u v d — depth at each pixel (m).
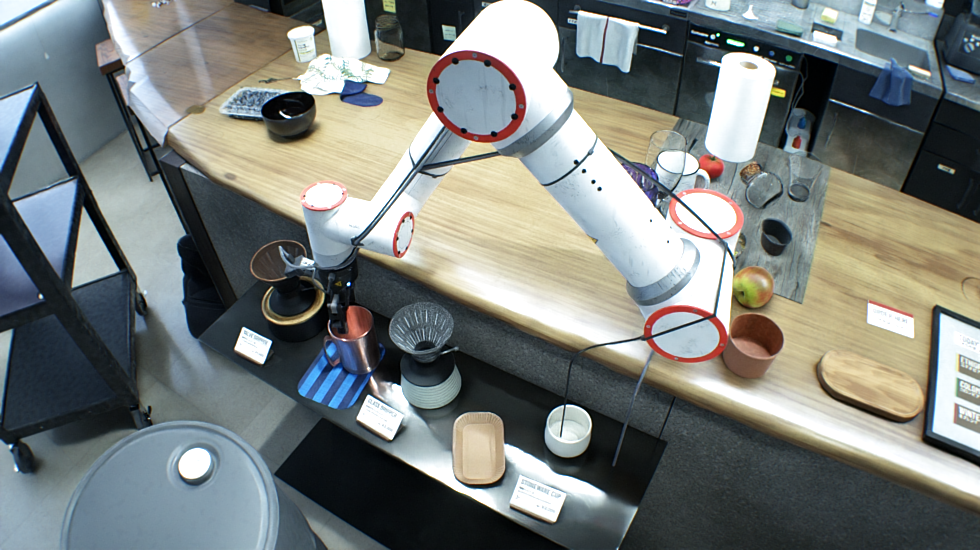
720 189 1.273
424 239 1.201
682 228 0.881
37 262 1.416
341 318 1.133
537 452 1.167
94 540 0.986
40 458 1.896
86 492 1.057
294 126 1.426
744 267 1.108
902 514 0.930
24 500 1.772
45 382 1.902
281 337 1.377
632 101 2.651
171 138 1.563
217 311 2.121
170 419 2.025
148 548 0.983
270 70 1.767
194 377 2.153
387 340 1.376
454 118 0.697
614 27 2.404
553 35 0.729
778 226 1.145
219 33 2.025
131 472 1.093
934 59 2.014
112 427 1.998
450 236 1.204
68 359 1.974
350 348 1.240
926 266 1.090
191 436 1.154
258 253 1.316
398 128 1.487
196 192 1.553
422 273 1.143
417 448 1.184
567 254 1.155
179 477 1.100
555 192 0.747
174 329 2.319
